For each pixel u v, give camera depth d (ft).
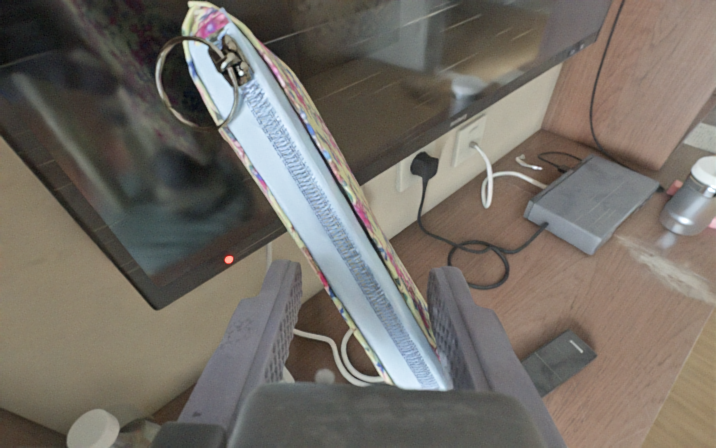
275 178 0.323
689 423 3.479
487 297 1.847
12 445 1.027
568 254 2.006
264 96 0.293
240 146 0.314
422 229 2.170
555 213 2.031
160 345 1.383
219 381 0.263
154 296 0.849
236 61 0.269
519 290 1.863
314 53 0.793
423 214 2.315
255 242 0.979
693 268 1.884
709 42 1.944
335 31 0.796
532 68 1.548
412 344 0.370
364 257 0.344
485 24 1.158
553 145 2.747
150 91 0.617
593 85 2.473
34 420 1.182
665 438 3.406
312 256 0.360
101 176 0.635
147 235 0.753
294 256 1.651
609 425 1.405
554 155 2.657
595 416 1.430
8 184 0.817
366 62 0.907
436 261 2.035
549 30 1.471
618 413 1.432
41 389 1.141
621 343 1.630
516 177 2.509
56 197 0.613
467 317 0.338
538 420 0.242
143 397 1.468
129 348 1.290
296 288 0.414
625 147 2.515
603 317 1.725
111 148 0.623
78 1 0.500
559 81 2.629
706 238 2.018
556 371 1.501
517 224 2.193
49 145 0.563
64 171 0.594
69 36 0.513
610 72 2.359
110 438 1.023
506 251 2.029
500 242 2.101
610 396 1.478
